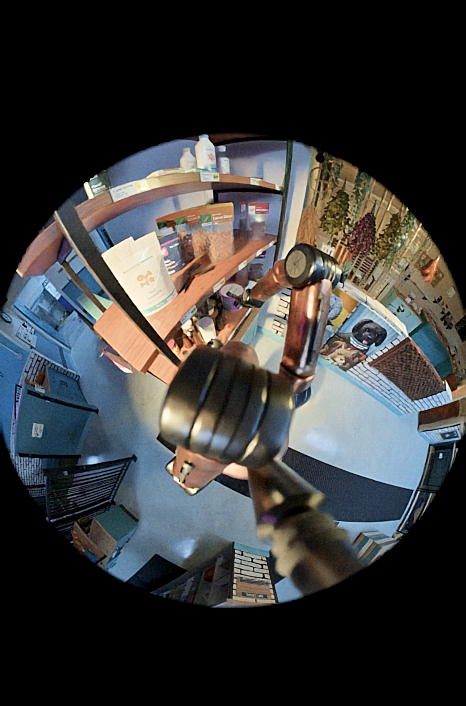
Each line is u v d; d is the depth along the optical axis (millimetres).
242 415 82
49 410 728
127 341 359
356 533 616
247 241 594
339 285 759
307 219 453
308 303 219
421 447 879
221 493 1173
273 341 1819
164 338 354
